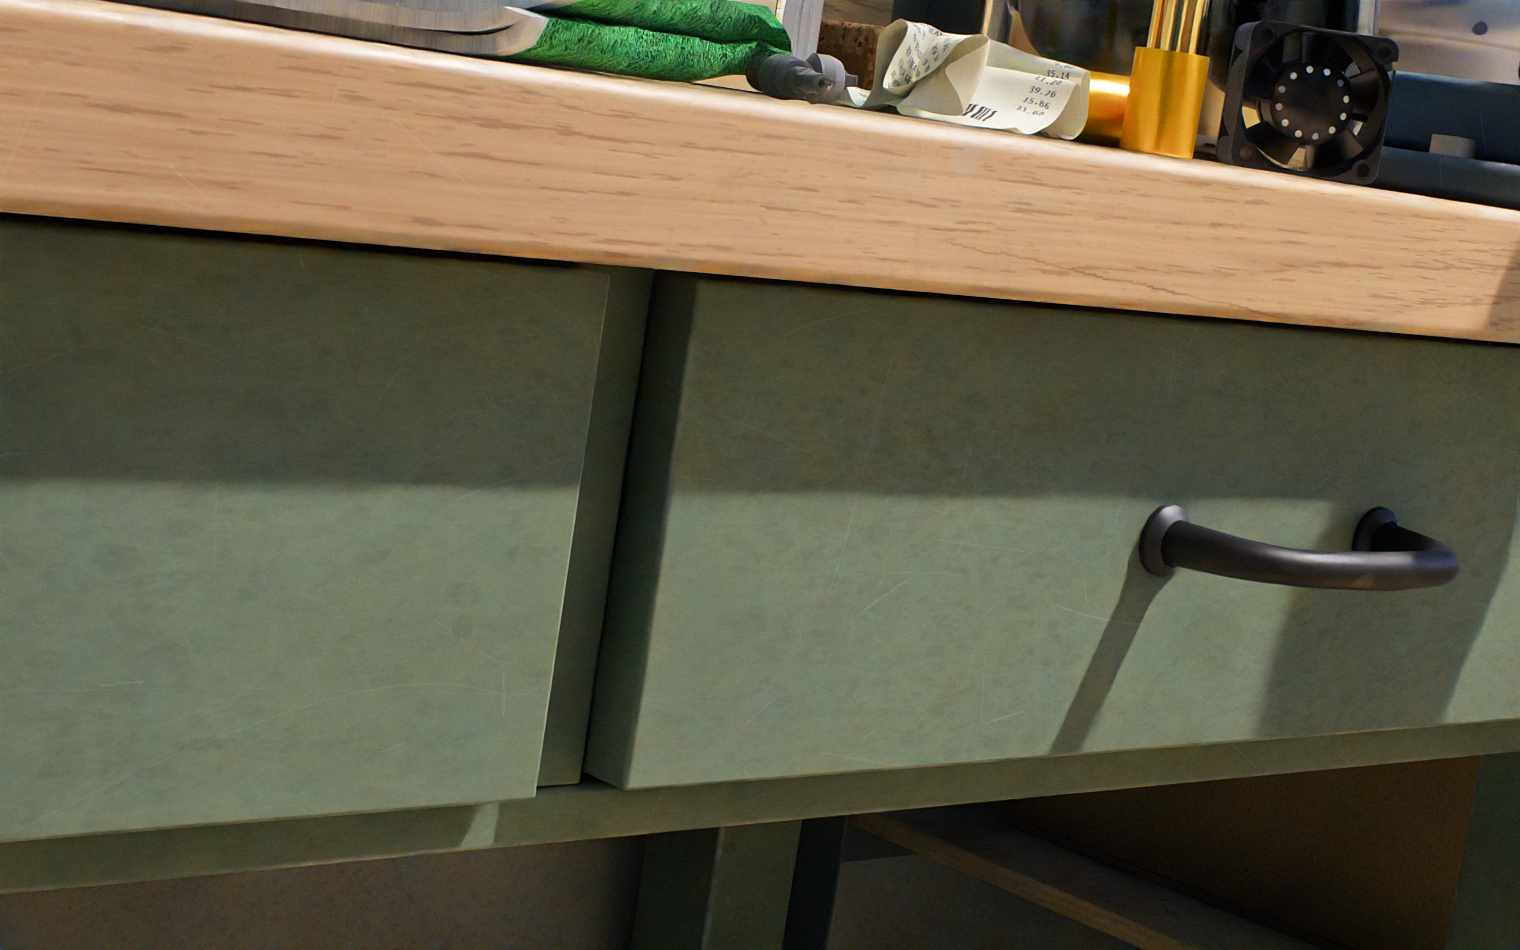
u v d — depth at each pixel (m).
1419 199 0.791
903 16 1.427
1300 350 0.798
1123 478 0.757
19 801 0.550
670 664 0.659
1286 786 1.319
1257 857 1.331
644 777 0.661
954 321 0.700
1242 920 1.332
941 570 0.716
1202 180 0.722
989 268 0.675
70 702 0.553
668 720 0.662
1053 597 0.748
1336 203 0.763
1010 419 0.722
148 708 0.565
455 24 0.597
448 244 0.568
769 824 1.360
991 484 0.722
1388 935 1.278
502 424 0.611
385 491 0.593
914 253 0.657
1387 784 1.279
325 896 1.294
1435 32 1.000
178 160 0.522
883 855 1.511
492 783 0.630
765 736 0.685
